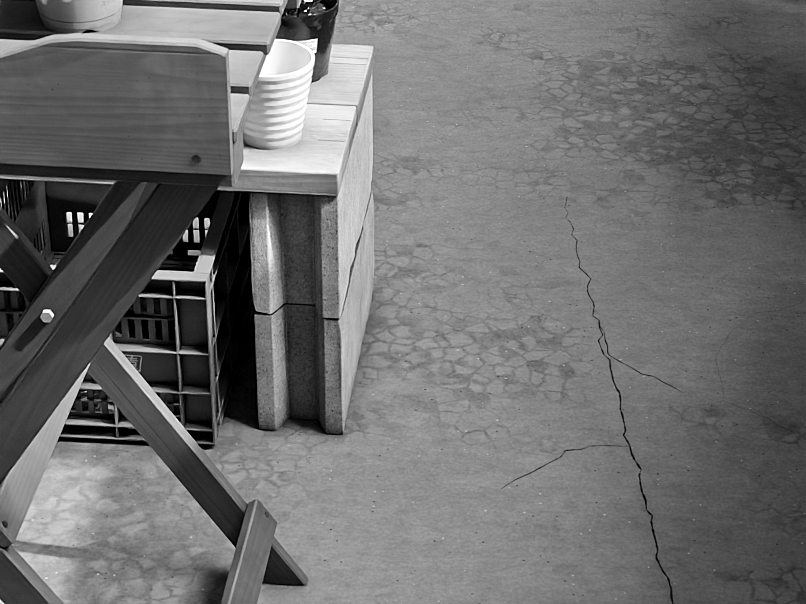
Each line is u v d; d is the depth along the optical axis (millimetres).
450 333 3067
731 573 2584
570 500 2713
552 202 3420
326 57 2843
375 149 3583
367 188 2992
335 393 2804
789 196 3441
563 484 2743
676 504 2706
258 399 2821
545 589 2555
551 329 3078
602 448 2815
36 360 1941
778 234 3330
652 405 2905
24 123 1761
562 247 3291
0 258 2348
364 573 2580
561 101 3751
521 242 3304
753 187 3468
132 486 2734
